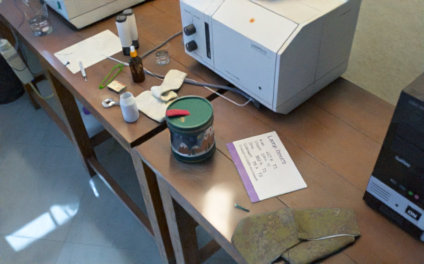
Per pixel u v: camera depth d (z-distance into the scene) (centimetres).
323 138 115.2
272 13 108.2
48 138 247.7
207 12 118.7
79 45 155.7
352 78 173.5
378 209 96.2
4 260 190.7
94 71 143.3
